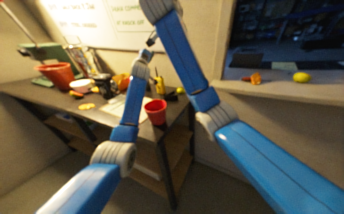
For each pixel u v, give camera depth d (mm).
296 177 191
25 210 1181
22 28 916
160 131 552
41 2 1053
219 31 612
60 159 1533
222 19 584
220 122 309
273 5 6973
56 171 1418
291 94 558
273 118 741
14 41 1142
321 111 633
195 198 1097
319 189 178
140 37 821
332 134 671
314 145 734
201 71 314
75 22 1011
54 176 1376
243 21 7277
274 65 1104
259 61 880
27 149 1321
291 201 177
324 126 663
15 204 1229
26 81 1150
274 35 7198
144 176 1119
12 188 1325
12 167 1286
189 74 306
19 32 1154
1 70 1120
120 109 714
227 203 1063
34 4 1120
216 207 1045
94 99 839
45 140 1401
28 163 1355
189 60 290
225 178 1214
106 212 1079
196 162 1358
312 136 712
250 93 619
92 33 995
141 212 1052
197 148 1243
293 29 6744
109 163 336
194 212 1027
